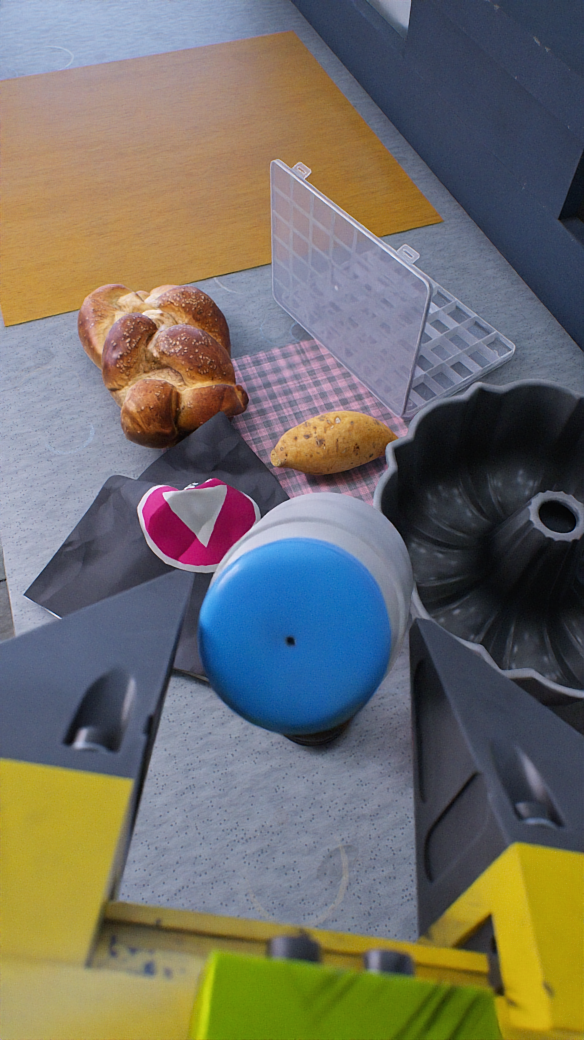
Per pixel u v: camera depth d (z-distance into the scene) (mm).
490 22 656
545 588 495
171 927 86
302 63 1011
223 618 127
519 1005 81
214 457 590
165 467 599
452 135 797
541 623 513
